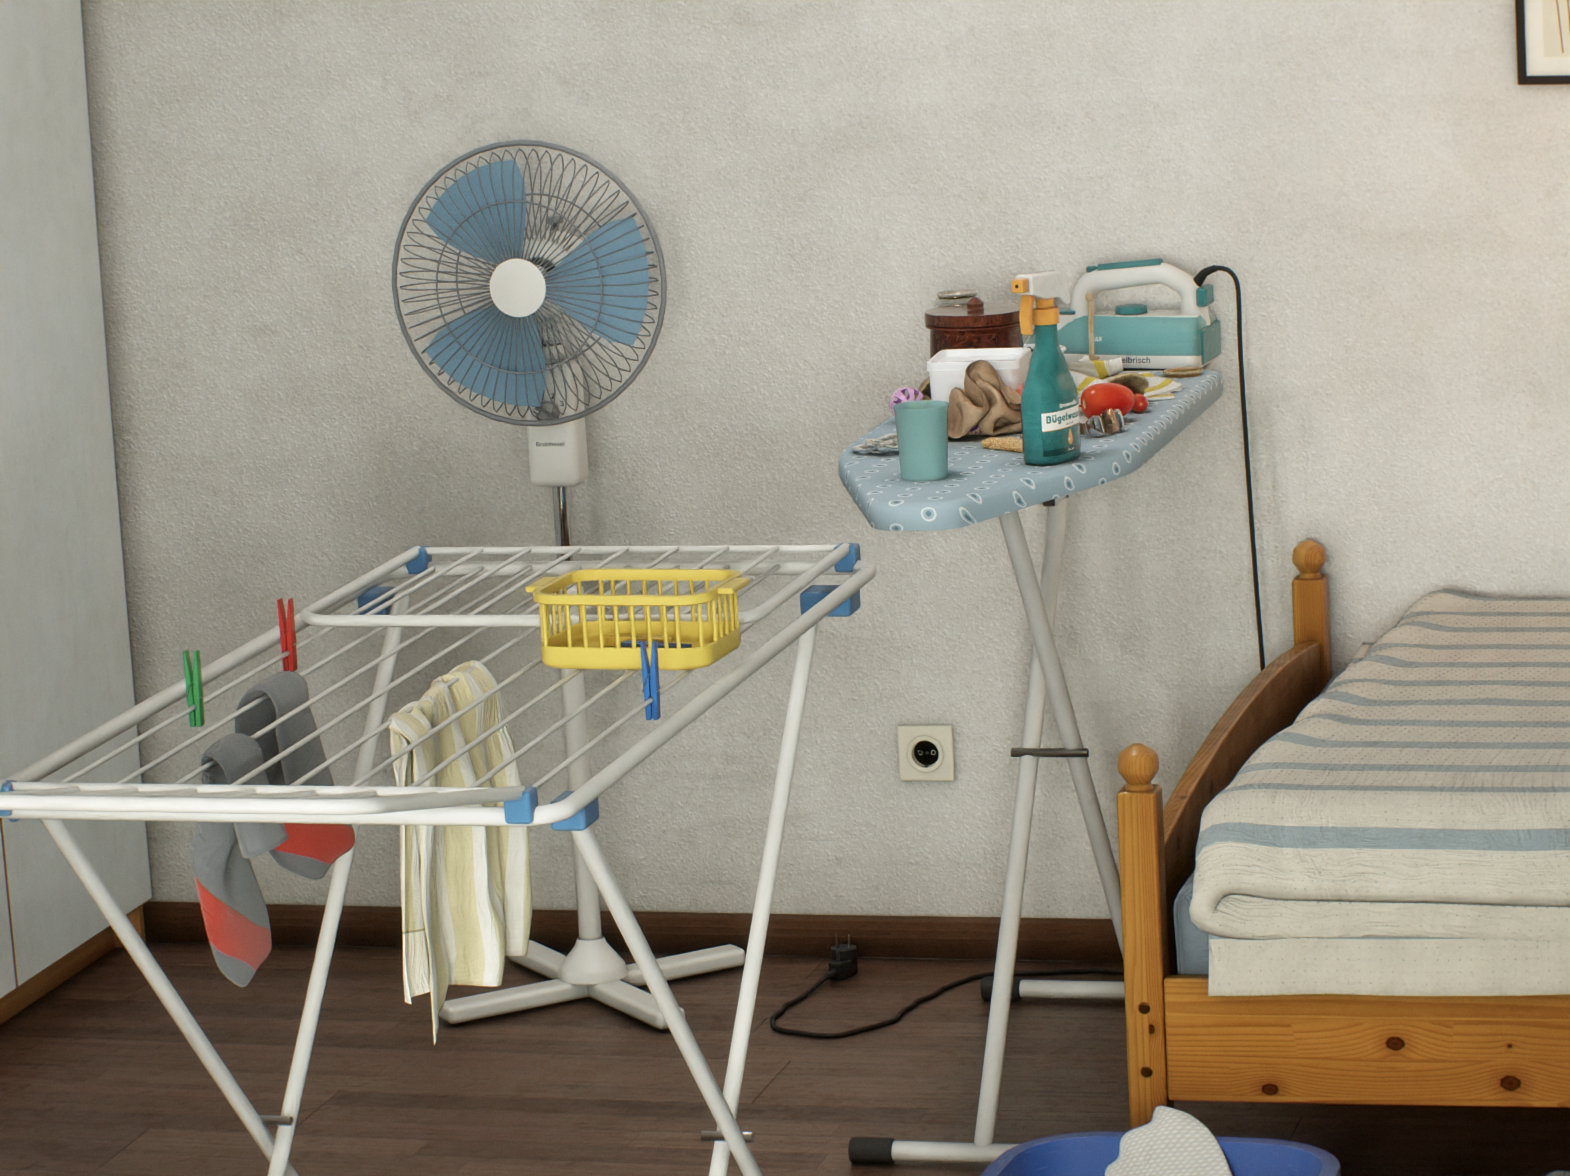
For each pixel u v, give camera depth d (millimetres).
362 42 6622
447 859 4349
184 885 6959
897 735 6601
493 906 4374
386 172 6650
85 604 6711
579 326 6617
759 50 6467
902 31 6407
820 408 6545
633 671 4359
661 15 6495
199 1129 6027
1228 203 6331
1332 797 5184
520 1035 6383
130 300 6797
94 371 6743
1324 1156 4865
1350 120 6263
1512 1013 5126
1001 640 6540
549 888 6799
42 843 6562
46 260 6581
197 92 6705
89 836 6719
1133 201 6366
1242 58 6286
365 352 6713
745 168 6506
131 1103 6157
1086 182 6379
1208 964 5242
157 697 4349
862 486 5389
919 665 6579
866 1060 6175
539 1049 6311
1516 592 6328
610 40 6522
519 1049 6316
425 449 6717
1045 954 6599
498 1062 6261
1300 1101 5213
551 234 6232
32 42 6529
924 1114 5926
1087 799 6010
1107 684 6511
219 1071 4429
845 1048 6236
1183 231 6356
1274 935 5123
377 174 6655
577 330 6338
